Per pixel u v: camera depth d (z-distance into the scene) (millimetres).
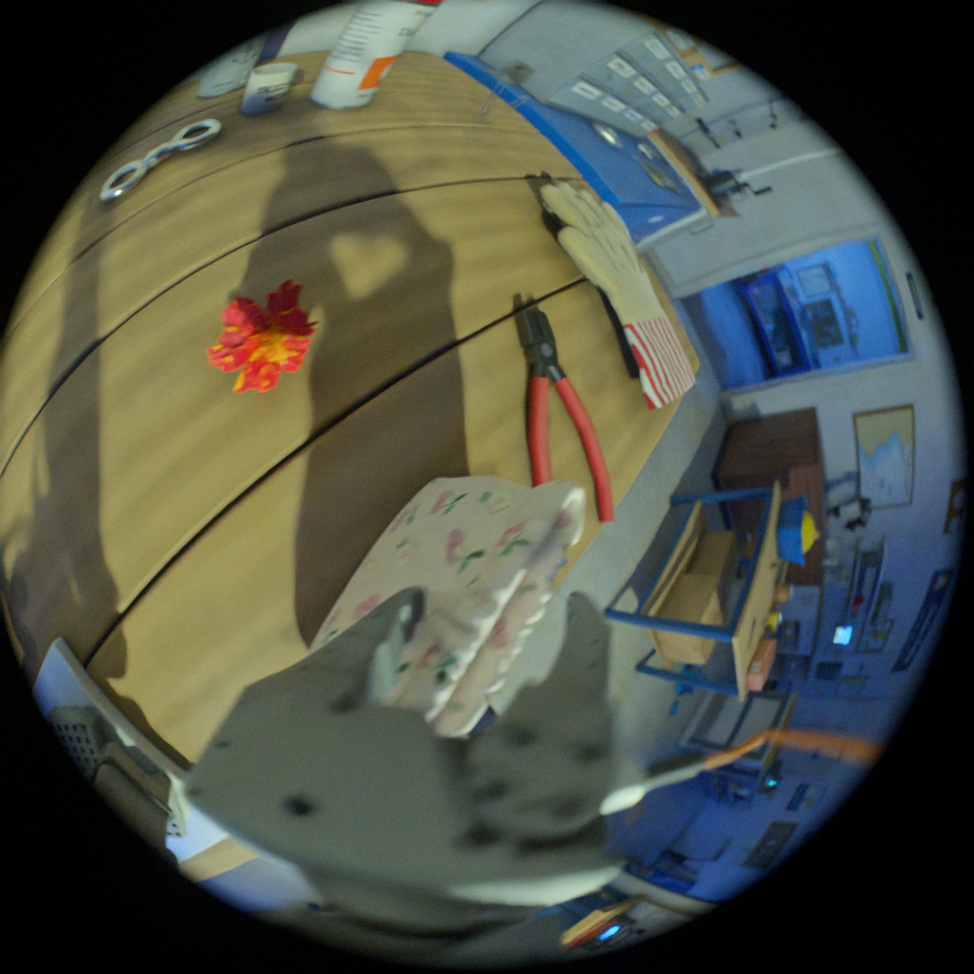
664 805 2035
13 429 55
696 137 885
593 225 275
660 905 368
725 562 1447
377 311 195
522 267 260
